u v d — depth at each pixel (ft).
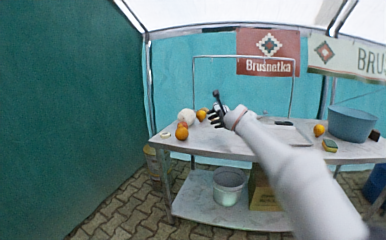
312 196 0.340
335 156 1.516
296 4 2.718
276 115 4.454
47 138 1.974
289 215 0.405
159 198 3.921
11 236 0.885
